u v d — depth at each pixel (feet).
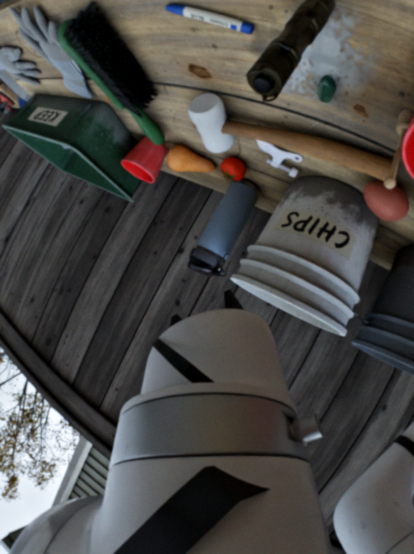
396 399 1.974
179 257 2.674
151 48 0.960
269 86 0.440
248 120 1.237
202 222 2.699
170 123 1.625
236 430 0.209
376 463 0.648
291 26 0.433
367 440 1.950
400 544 0.377
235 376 0.289
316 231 1.271
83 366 2.661
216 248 1.863
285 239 1.337
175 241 2.720
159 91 1.299
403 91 0.619
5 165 3.810
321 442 2.041
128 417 0.248
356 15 0.475
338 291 1.224
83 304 2.805
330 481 1.929
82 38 0.830
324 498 1.896
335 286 1.218
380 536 0.425
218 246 1.866
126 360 2.575
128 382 2.524
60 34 0.822
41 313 2.924
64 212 3.152
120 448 0.220
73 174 2.768
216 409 0.226
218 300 2.507
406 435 0.660
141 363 2.536
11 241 3.320
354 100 0.779
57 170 3.372
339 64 0.665
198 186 2.795
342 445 1.989
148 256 2.748
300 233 1.300
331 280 1.213
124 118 1.822
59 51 1.066
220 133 1.250
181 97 1.281
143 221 2.841
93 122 1.632
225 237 1.877
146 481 0.172
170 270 2.667
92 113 1.631
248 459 0.187
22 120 1.803
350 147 0.981
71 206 3.138
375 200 1.063
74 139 1.583
